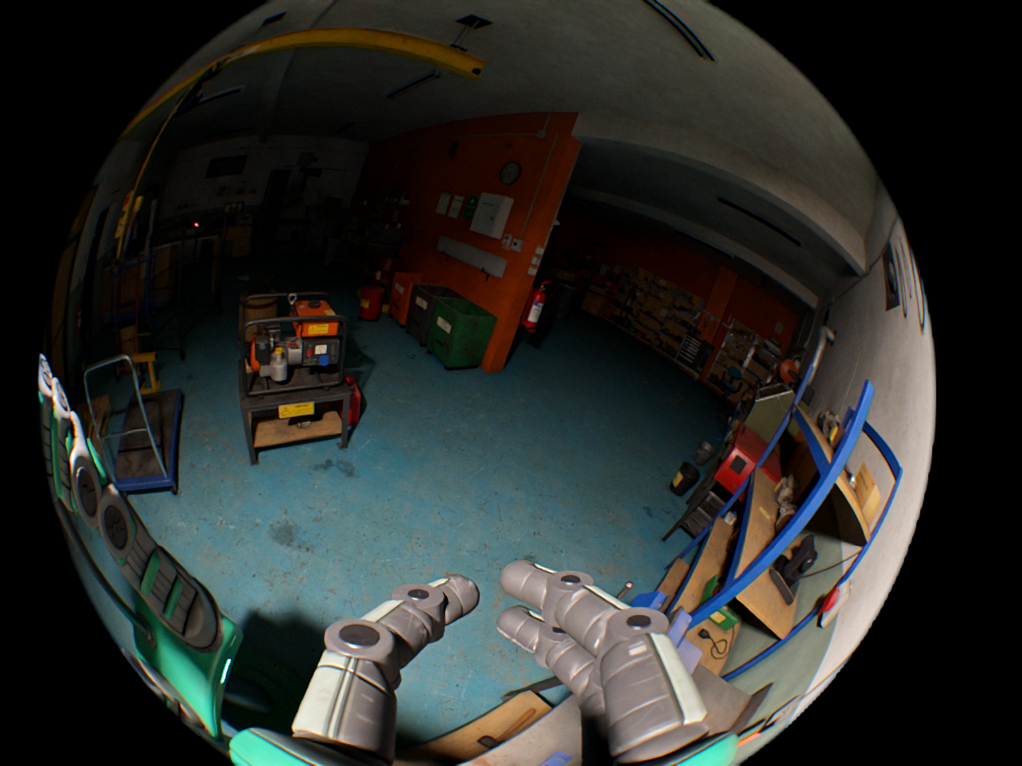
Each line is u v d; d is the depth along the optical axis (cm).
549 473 235.4
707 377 697.0
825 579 33.0
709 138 133.6
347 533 142.4
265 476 148.6
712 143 133.9
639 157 267.9
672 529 192.6
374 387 262.1
